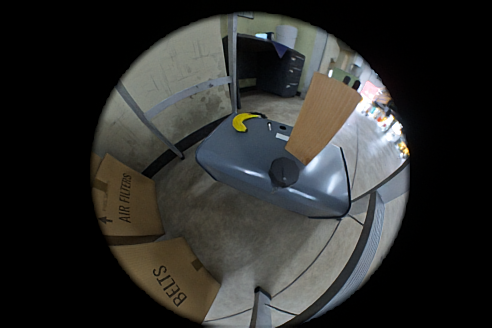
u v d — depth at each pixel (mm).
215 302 144
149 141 330
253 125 306
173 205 386
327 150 251
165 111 303
